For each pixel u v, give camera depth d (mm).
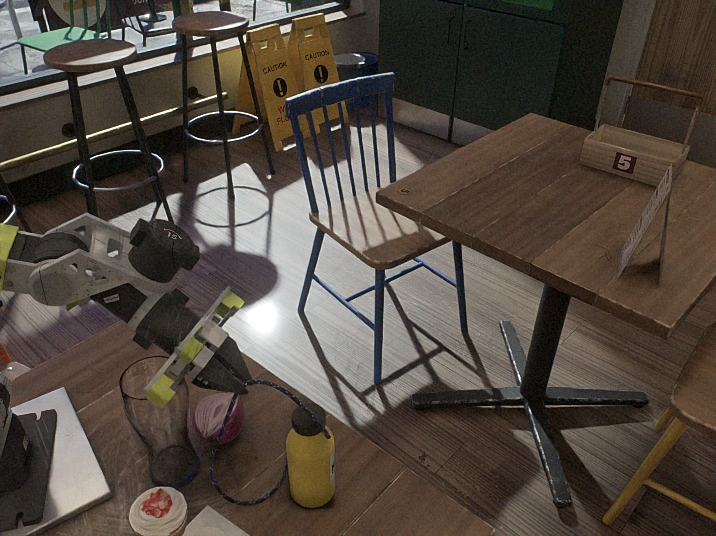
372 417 1870
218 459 845
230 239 2660
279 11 5870
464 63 3180
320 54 3466
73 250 648
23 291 632
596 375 2021
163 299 687
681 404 1329
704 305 2322
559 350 2116
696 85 3031
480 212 1389
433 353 2098
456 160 1602
